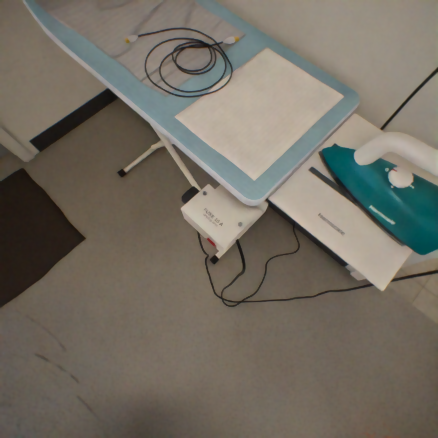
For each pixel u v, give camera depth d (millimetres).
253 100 594
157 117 577
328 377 1184
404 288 1324
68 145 1592
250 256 1371
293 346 1227
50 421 1123
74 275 1327
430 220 442
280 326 1256
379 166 475
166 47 650
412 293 1316
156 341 1227
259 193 517
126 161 1560
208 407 1139
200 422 1120
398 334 1250
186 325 1252
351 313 1280
